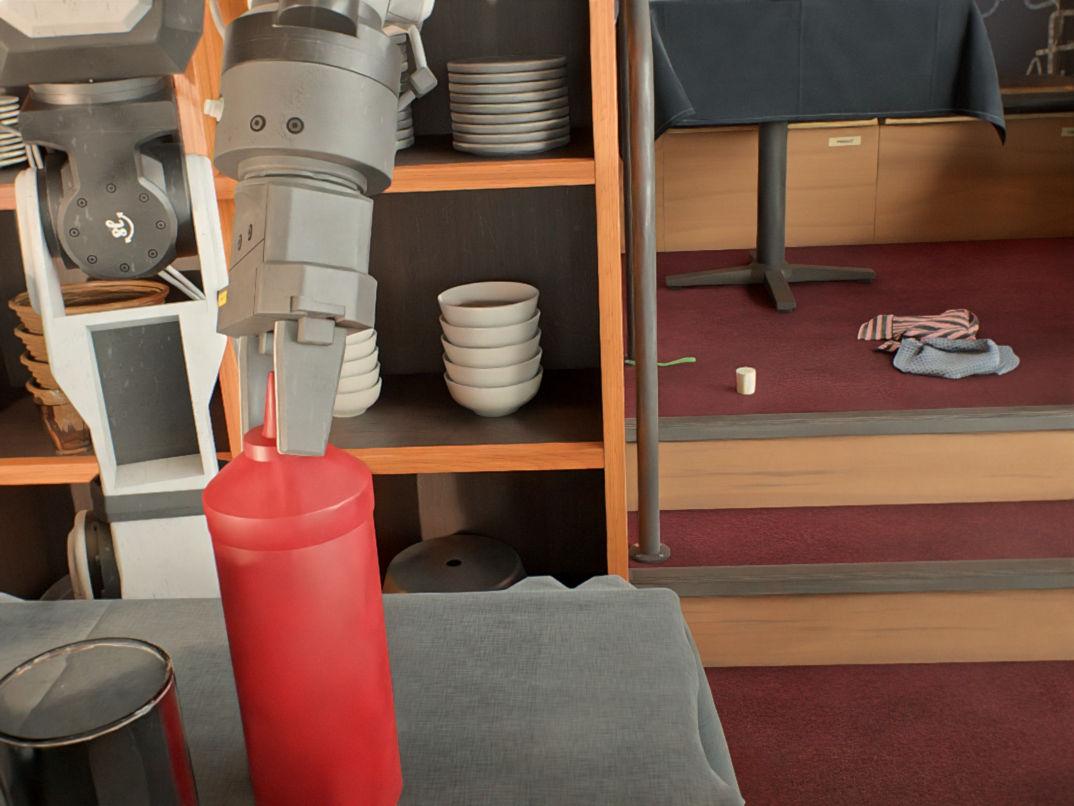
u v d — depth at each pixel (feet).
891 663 6.582
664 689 2.257
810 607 6.476
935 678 6.422
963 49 8.267
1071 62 12.193
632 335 8.227
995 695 6.245
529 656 2.391
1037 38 12.140
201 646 2.490
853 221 11.400
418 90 1.890
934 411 7.095
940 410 7.105
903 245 11.351
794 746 5.924
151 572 3.588
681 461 7.193
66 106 3.240
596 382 6.270
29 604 2.701
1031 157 11.107
